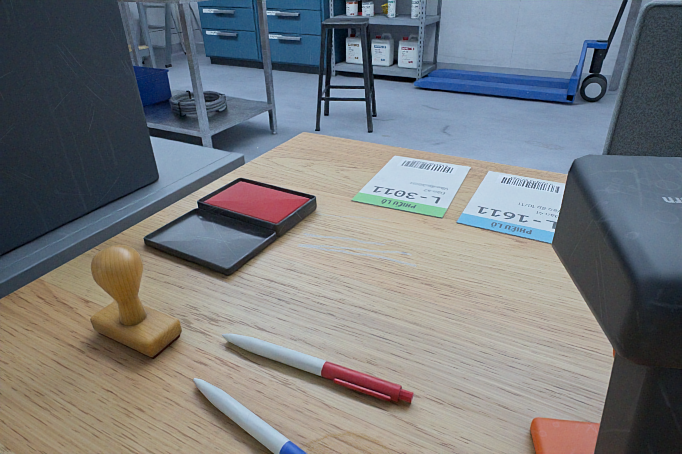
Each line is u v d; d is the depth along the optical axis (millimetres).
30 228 510
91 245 531
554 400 285
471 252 429
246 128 3112
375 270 407
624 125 1002
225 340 335
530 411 278
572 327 340
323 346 328
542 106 3448
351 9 4173
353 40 4345
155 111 2788
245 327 346
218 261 418
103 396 293
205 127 2423
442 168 597
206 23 4807
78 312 364
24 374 310
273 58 4619
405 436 265
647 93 962
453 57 4286
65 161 528
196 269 412
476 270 404
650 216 169
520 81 3880
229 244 442
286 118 3294
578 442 247
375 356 319
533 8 3811
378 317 353
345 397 289
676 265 147
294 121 3229
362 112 3391
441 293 377
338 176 584
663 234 160
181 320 354
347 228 471
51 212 527
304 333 340
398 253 429
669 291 142
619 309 157
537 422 258
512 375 302
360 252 432
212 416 279
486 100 3617
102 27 531
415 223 477
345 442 262
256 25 4559
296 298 375
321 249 438
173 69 4866
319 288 386
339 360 316
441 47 4295
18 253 496
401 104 3559
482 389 293
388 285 388
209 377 305
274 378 303
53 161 516
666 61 927
